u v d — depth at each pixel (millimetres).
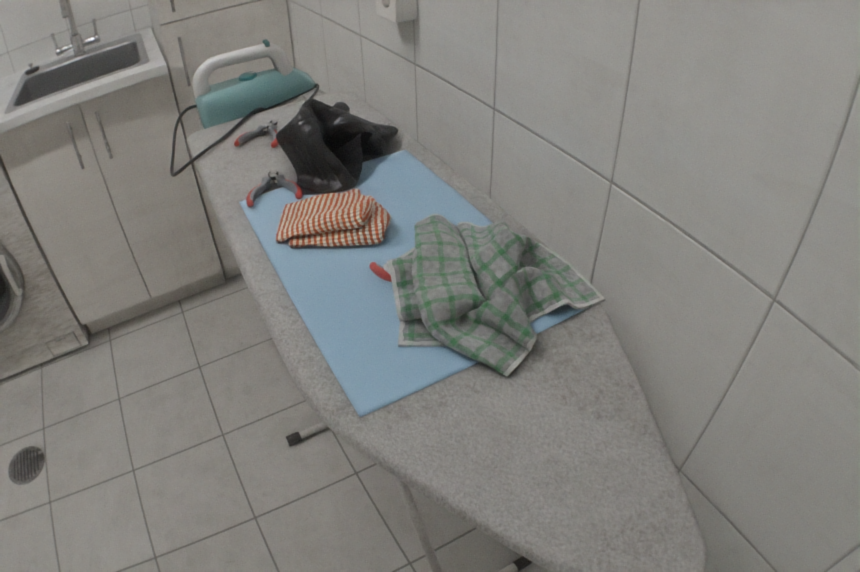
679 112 524
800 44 372
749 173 473
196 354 1773
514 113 783
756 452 566
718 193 517
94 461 1435
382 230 735
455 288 621
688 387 648
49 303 1608
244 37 1525
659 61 520
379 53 1104
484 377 575
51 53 1646
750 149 462
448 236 706
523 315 592
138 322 1890
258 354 1773
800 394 489
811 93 382
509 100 781
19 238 1435
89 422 1543
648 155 587
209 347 1797
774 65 404
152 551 1236
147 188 1614
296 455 1484
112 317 1855
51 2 1541
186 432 1533
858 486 437
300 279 698
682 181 555
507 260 646
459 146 958
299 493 1392
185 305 1957
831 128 376
